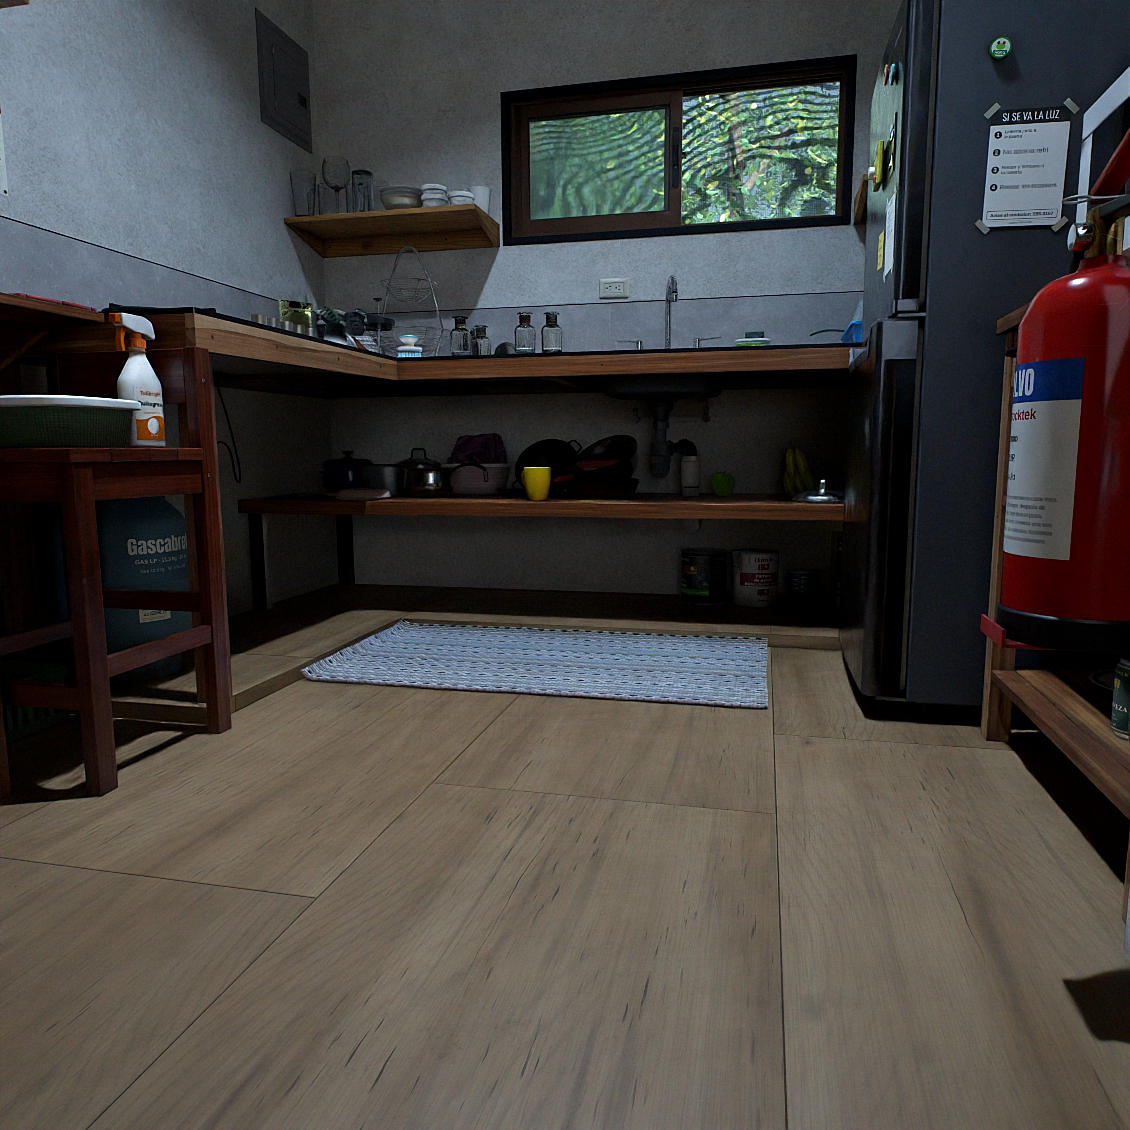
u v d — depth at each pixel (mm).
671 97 3020
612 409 3193
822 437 3034
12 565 1926
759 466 3098
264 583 2931
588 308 3151
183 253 2570
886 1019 877
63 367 1739
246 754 1655
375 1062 819
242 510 2863
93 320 1724
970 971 956
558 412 3242
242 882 1163
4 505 1908
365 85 3243
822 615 2804
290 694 2064
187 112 2571
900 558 1779
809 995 916
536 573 3350
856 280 2938
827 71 2889
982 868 1190
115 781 1486
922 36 1640
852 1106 761
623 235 3093
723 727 1801
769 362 2397
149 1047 841
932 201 1677
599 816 1366
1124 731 1271
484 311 3243
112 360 1710
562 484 2968
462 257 3247
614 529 3254
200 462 1695
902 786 1481
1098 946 1003
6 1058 827
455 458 3103
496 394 3269
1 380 1873
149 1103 769
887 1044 840
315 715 1898
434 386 3306
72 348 1786
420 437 3385
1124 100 1159
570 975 953
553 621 2730
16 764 1609
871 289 2042
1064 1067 807
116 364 1709
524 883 1156
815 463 3051
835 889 1136
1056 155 1614
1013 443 901
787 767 1573
